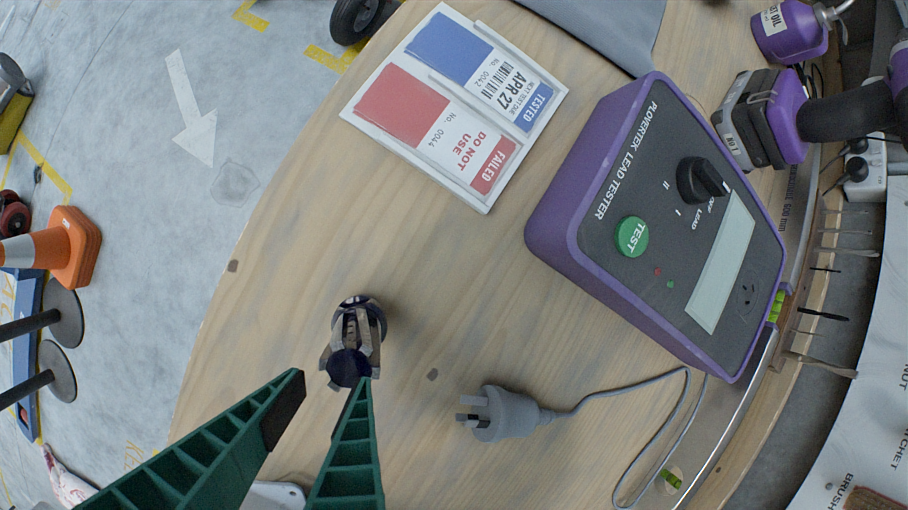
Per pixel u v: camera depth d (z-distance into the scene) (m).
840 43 0.342
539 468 0.241
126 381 0.832
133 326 0.845
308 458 0.194
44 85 0.595
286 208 0.184
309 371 0.193
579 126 0.228
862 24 0.251
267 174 0.961
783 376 0.300
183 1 0.791
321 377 0.195
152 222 0.856
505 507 0.237
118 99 0.762
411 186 0.202
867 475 0.124
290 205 0.184
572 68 0.224
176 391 0.900
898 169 0.210
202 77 0.863
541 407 0.225
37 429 0.615
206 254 0.922
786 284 0.245
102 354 0.797
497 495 0.233
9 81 0.376
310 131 0.184
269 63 0.926
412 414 0.211
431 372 0.212
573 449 0.248
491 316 0.220
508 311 0.223
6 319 0.576
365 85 0.186
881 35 0.157
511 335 0.225
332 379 0.112
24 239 0.450
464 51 0.198
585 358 0.242
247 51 0.899
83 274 0.730
